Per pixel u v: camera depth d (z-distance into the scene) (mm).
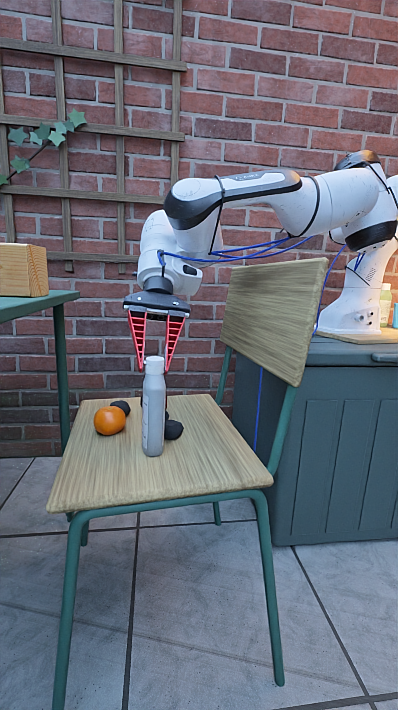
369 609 749
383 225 665
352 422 826
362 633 697
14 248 508
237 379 1279
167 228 649
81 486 466
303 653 655
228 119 1139
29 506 1042
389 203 668
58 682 484
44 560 845
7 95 1039
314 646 669
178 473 506
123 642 662
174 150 1124
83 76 1055
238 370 1265
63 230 1135
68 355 1252
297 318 490
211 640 672
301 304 484
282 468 840
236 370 1296
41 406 1284
